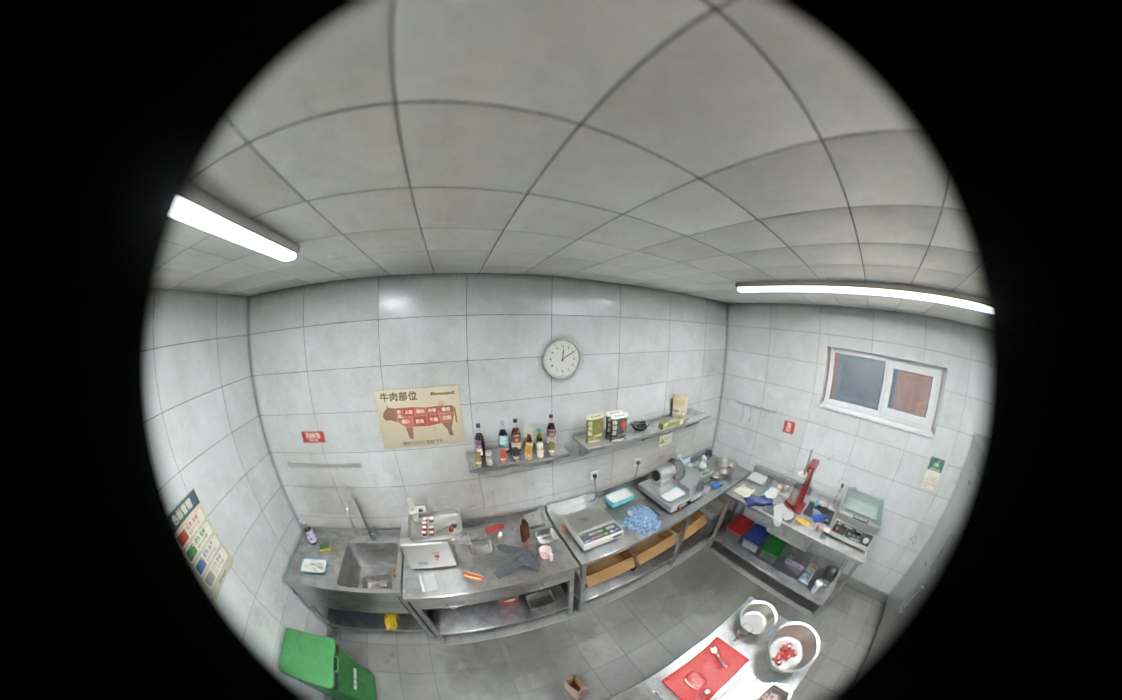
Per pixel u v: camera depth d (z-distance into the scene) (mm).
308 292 1085
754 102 166
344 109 143
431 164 377
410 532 1264
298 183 246
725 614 1336
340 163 263
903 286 470
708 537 2448
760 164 310
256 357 914
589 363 2049
